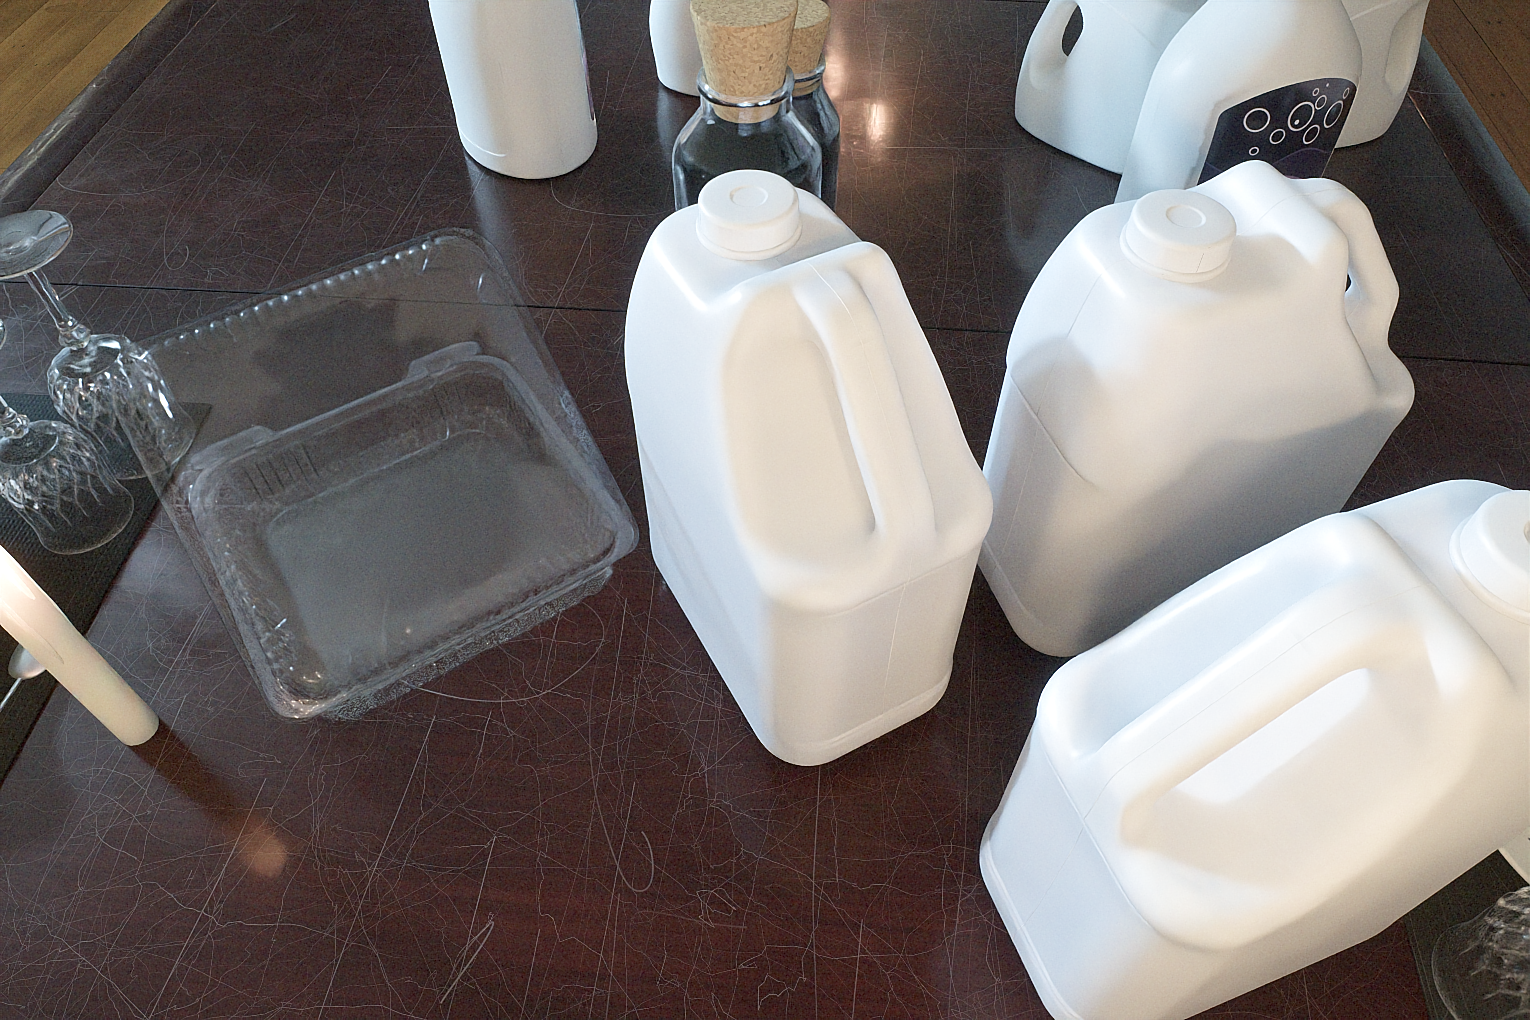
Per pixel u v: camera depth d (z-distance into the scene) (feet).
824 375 1.413
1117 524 1.611
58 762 1.852
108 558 2.133
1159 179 2.459
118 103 3.302
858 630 1.495
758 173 1.474
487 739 1.881
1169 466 1.513
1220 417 1.471
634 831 1.771
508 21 2.625
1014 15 3.623
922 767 1.842
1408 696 1.019
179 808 1.798
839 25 3.578
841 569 1.401
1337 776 1.077
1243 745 1.156
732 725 1.897
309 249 2.799
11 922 1.671
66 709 1.920
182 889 1.708
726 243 1.426
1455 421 2.371
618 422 2.381
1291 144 2.323
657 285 1.466
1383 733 1.051
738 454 1.390
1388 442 2.330
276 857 1.743
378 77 3.379
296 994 1.604
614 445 2.336
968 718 1.903
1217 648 1.199
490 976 1.622
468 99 2.859
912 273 2.715
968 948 1.646
